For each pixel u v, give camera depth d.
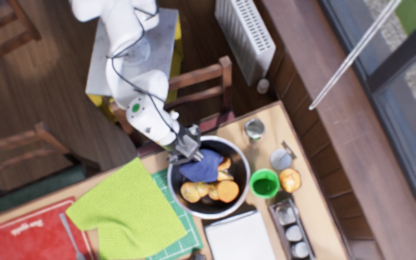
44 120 2.474
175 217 1.644
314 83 1.871
